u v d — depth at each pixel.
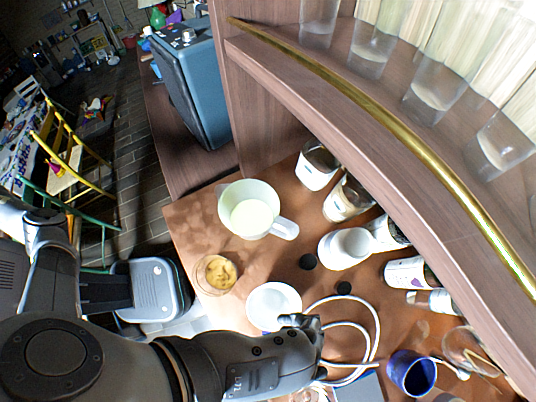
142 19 3.434
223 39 0.201
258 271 0.354
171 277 0.846
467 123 0.104
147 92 0.886
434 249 0.063
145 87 0.918
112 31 3.015
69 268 0.144
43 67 2.471
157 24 1.445
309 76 0.142
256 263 0.366
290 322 0.153
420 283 0.189
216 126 0.550
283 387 0.062
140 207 1.358
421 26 0.172
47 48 2.430
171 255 1.127
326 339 0.240
